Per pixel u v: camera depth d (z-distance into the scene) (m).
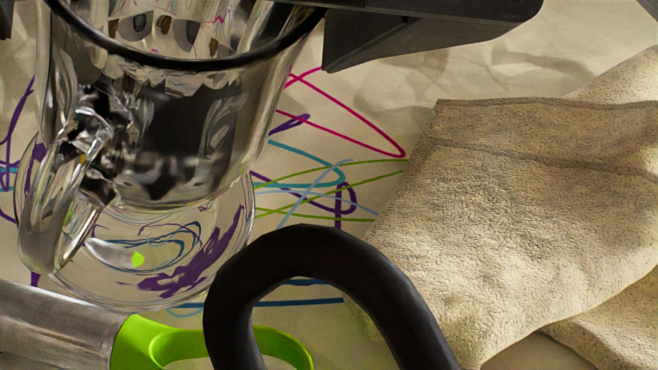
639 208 0.660
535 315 0.621
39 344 0.597
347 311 0.644
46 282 0.648
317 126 0.725
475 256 0.638
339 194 0.693
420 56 0.766
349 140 0.719
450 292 0.616
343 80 0.750
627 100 0.723
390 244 0.650
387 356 0.627
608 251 0.646
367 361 0.625
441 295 0.614
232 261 0.196
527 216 0.663
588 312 0.640
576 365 0.629
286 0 0.317
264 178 0.698
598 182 0.674
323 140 0.718
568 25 0.789
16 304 0.602
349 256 0.183
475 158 0.693
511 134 0.708
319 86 0.746
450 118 0.727
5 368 0.614
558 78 0.758
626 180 0.672
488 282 0.624
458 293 0.616
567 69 0.764
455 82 0.753
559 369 0.627
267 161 0.706
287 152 0.711
